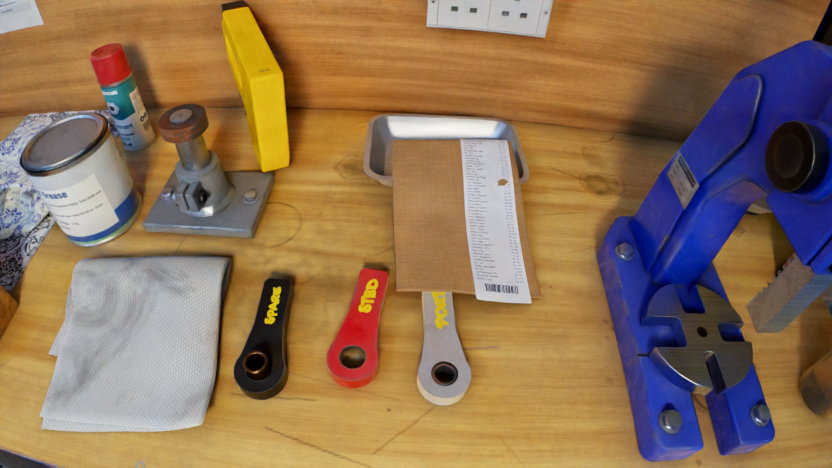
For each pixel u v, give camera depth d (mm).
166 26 567
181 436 349
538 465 345
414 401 382
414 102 653
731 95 299
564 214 537
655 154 632
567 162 605
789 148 209
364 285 441
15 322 407
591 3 516
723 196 334
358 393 385
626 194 568
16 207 510
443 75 617
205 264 439
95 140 422
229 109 670
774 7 471
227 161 585
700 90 587
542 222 527
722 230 367
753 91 272
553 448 355
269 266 473
